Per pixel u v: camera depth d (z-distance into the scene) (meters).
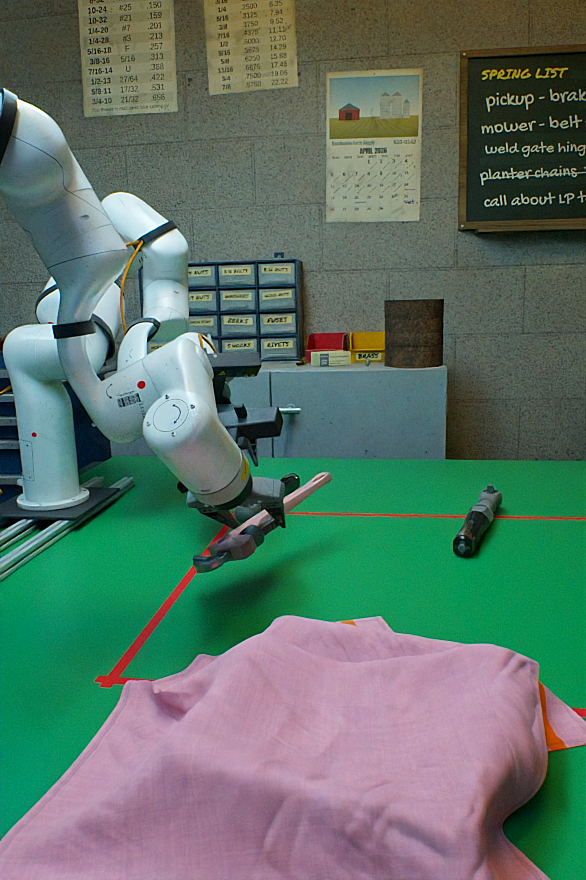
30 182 0.597
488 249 1.978
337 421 1.718
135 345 1.089
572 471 1.383
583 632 0.724
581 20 1.818
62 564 0.964
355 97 1.933
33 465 1.134
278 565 0.940
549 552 0.954
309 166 1.992
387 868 0.378
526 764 0.454
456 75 1.890
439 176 1.952
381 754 0.478
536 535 1.023
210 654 0.706
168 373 0.698
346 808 0.396
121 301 1.152
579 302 1.976
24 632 0.763
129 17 1.962
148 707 0.608
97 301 0.717
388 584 0.866
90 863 0.429
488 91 1.878
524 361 2.032
